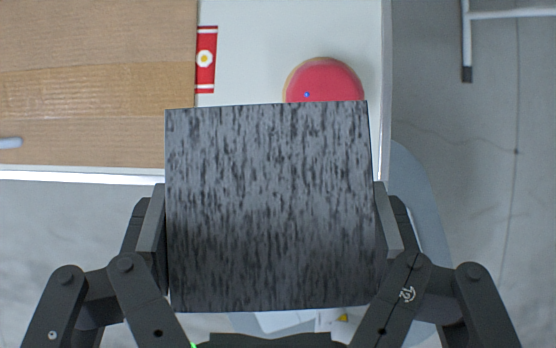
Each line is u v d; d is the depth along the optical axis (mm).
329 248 142
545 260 1133
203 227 143
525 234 1125
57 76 380
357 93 341
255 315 875
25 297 1231
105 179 395
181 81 376
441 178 1115
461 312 114
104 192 1165
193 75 374
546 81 1059
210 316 1201
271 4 366
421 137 1103
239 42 372
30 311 1238
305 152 145
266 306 140
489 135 1092
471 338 106
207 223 143
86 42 374
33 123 387
